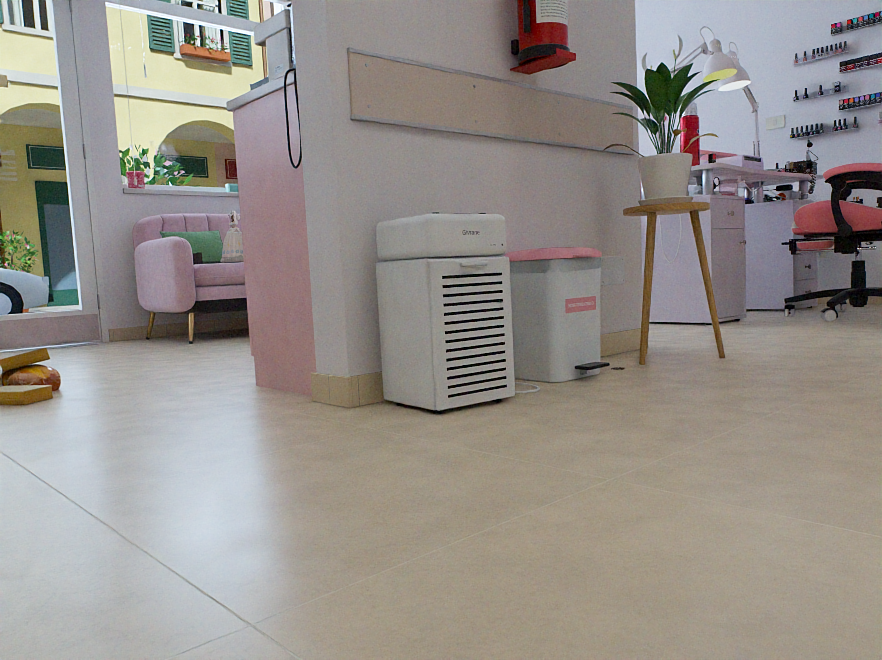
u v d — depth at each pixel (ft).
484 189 6.865
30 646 2.184
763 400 5.297
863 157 13.900
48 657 2.113
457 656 2.003
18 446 5.036
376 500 3.422
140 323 14.833
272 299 6.919
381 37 5.975
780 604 2.205
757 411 4.935
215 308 13.120
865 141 13.847
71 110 13.817
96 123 14.130
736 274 11.706
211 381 7.847
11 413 6.433
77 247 13.969
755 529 2.817
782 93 14.884
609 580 2.432
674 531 2.840
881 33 13.473
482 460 4.039
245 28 16.792
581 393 5.966
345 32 5.731
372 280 5.994
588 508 3.158
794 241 12.204
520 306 6.720
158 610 2.382
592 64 7.960
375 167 5.977
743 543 2.686
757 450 3.952
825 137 14.363
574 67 7.744
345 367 5.882
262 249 6.966
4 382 7.564
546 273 6.445
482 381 5.559
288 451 4.484
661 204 7.210
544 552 2.698
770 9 14.894
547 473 3.721
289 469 4.059
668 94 7.321
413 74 6.171
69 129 13.804
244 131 6.997
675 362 7.472
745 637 2.025
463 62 6.622
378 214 6.014
